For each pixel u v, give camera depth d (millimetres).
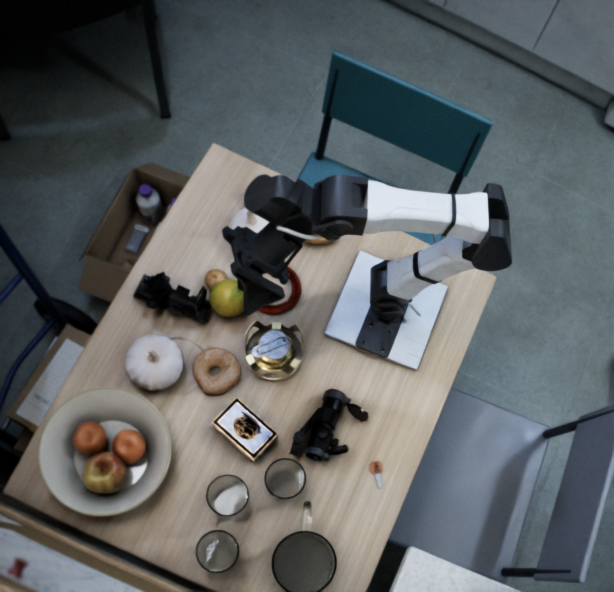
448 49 2609
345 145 2384
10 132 2100
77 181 2114
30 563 445
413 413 1414
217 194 1438
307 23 2487
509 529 1690
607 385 2379
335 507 1325
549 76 2670
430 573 1127
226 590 1235
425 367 1448
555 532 1494
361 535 1323
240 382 1345
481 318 2331
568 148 2616
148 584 742
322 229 1026
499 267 1164
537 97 2648
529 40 2465
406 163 2423
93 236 1933
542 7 2316
